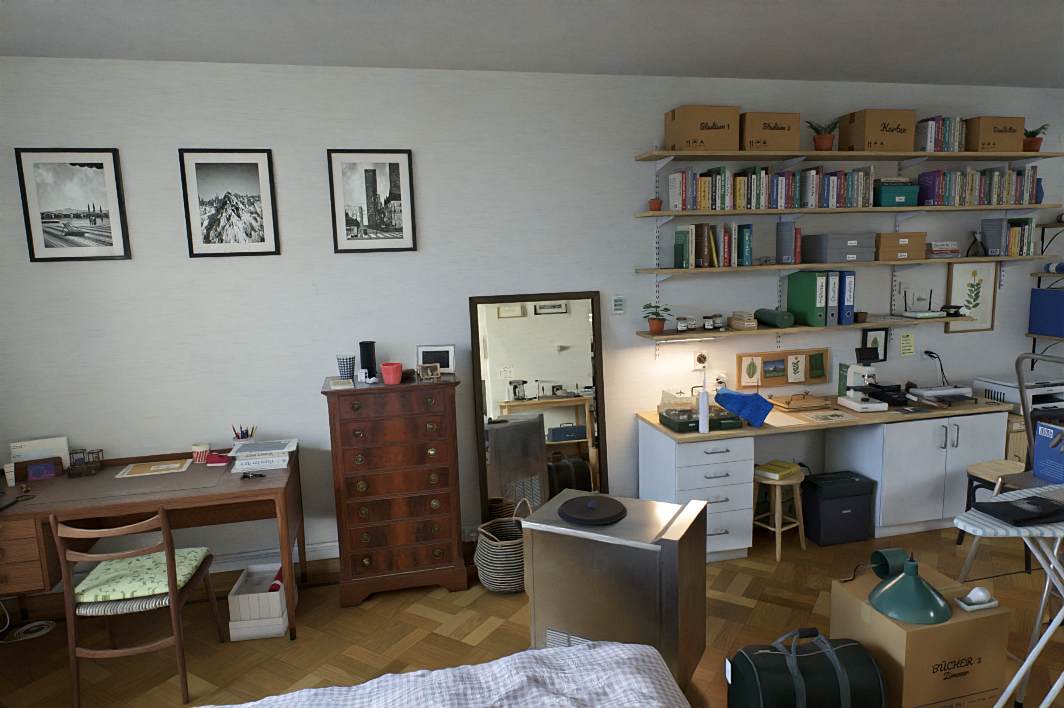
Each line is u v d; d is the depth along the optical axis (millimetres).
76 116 3313
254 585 3368
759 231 4250
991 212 4635
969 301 4668
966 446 4139
